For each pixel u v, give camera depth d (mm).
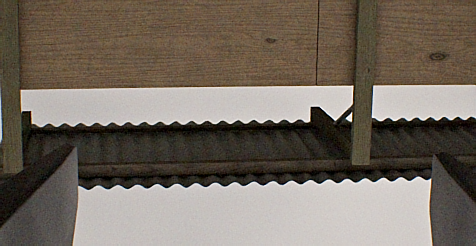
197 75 3560
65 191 164
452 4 3652
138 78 3527
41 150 3985
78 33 3451
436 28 3665
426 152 4084
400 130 4420
